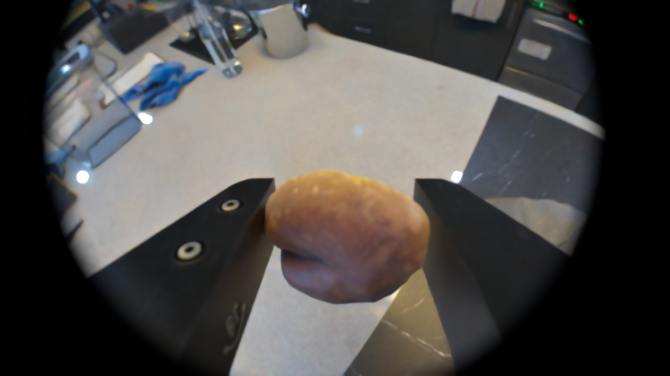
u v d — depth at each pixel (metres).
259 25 0.538
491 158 0.351
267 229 0.077
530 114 0.386
